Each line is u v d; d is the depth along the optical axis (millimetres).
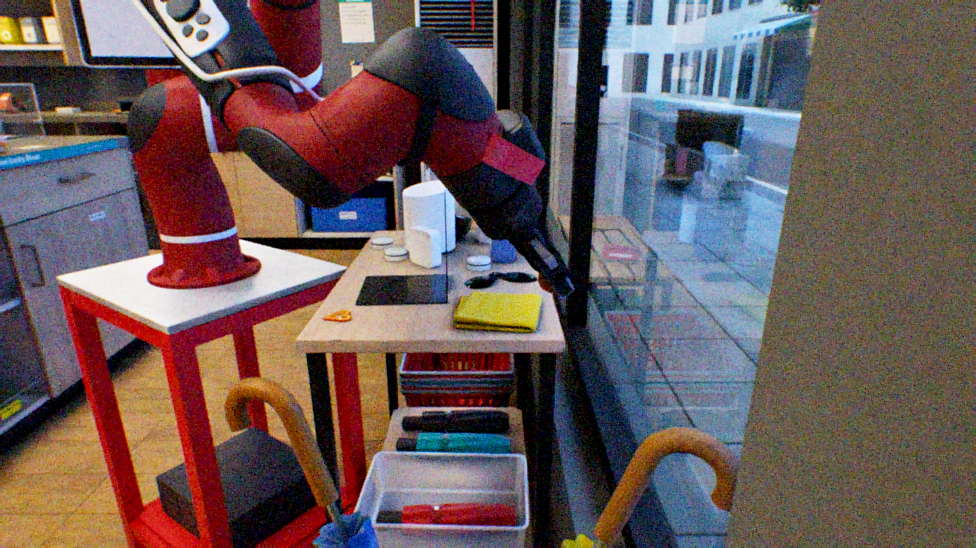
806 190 244
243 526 1224
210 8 553
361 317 864
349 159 509
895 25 190
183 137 978
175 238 1094
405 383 1605
